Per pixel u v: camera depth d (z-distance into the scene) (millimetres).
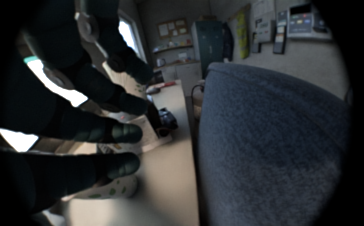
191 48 1651
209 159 75
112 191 58
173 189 99
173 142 181
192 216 61
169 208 75
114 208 69
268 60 476
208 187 68
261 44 465
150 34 1404
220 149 55
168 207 76
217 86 63
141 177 122
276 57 367
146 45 1530
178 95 397
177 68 1542
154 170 132
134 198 88
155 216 65
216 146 62
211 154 71
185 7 941
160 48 1562
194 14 1051
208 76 86
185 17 1115
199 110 685
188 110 1534
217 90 63
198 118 755
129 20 820
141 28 1216
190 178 110
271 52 396
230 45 949
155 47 1642
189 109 1555
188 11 1009
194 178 109
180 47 1648
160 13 1049
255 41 498
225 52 1066
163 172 127
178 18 1139
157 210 73
